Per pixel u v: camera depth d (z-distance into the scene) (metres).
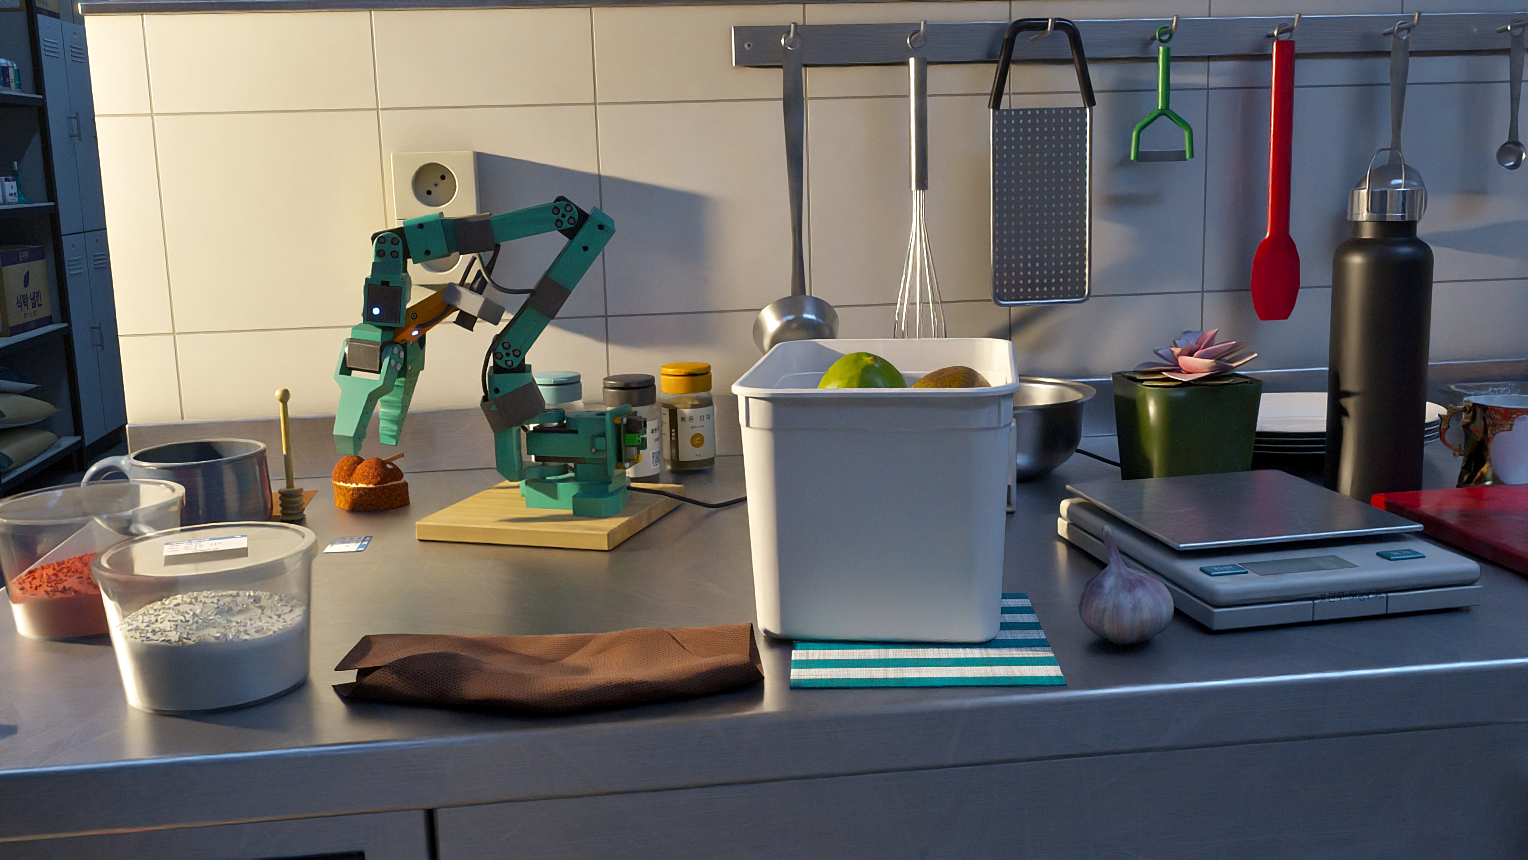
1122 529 1.013
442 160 1.346
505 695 0.782
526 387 1.163
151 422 1.383
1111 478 1.309
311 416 1.396
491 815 0.789
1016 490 1.273
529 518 1.158
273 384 1.403
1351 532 0.952
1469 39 1.484
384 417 1.189
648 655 0.865
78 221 5.944
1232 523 0.977
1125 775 0.832
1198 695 0.810
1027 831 0.830
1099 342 1.497
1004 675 0.825
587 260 1.154
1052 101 1.448
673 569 1.060
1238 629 0.895
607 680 0.793
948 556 0.864
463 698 0.790
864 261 1.453
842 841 0.817
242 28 1.344
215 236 1.373
